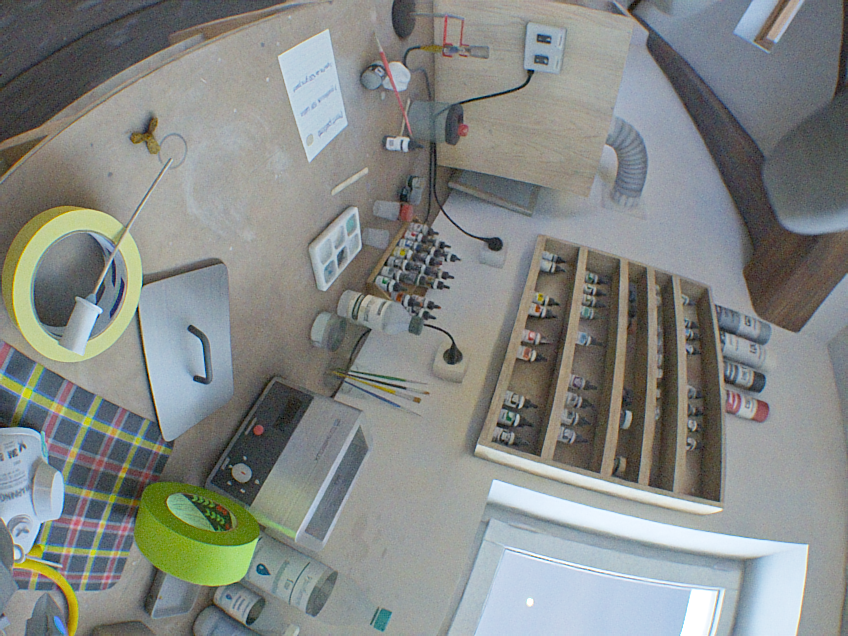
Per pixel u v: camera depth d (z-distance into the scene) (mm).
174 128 251
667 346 763
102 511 256
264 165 376
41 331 164
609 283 908
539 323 839
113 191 219
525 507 750
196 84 251
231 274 382
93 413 243
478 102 754
